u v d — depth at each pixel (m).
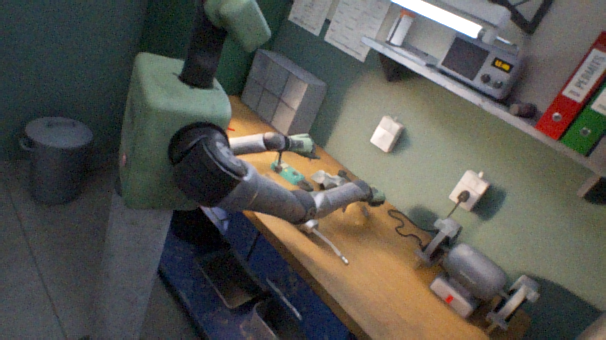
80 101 2.160
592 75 0.970
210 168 0.646
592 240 1.199
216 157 0.649
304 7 1.906
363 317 1.019
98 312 1.051
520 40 1.284
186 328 1.772
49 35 1.858
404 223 1.572
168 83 0.754
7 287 1.593
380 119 1.685
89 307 1.669
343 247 1.260
